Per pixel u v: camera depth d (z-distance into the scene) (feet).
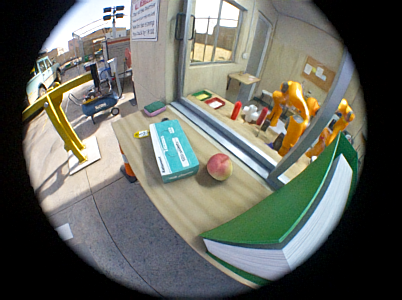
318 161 0.418
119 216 3.007
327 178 0.256
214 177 1.134
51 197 2.214
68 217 2.099
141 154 1.347
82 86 10.092
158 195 1.032
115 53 6.830
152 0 1.114
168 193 1.062
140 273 1.610
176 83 1.996
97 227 2.407
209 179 1.219
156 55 1.687
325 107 0.536
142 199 3.681
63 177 3.210
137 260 1.979
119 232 2.573
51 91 2.085
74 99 7.977
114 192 3.614
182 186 1.134
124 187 3.864
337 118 4.217
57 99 2.571
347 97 3.524
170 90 1.998
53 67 8.559
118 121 1.706
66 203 2.473
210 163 1.146
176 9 1.128
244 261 0.212
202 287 1.451
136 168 1.205
